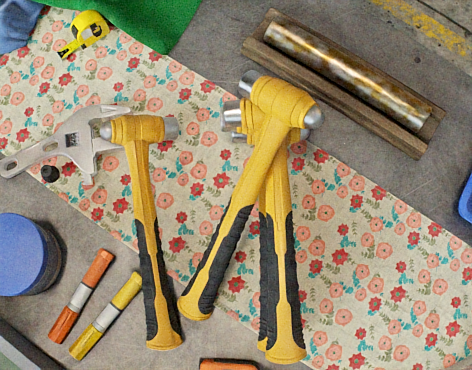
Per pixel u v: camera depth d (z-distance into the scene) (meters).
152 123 0.656
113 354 0.635
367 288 0.653
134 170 0.646
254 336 0.641
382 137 0.696
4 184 0.689
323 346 0.636
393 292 0.651
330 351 0.634
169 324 0.610
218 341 0.639
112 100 0.716
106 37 0.740
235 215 0.573
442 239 0.667
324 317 0.645
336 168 0.691
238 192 0.571
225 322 0.645
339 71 0.674
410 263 0.660
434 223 0.673
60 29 0.745
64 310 0.630
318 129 0.706
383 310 0.646
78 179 0.688
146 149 0.657
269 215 0.564
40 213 0.679
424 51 0.736
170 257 0.663
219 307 0.648
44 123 0.708
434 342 0.635
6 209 0.680
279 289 0.545
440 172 0.691
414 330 0.639
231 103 0.587
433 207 0.679
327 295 0.651
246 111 0.579
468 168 0.692
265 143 0.550
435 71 0.728
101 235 0.672
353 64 0.673
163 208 0.679
